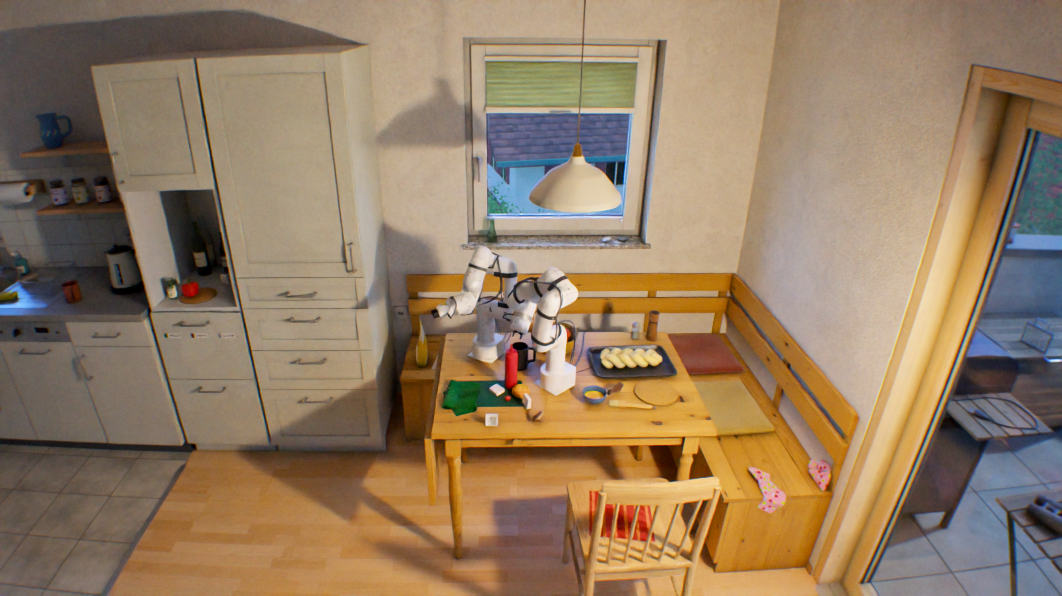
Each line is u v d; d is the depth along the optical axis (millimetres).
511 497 2962
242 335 2851
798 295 2683
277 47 2798
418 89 2923
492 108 3060
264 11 2742
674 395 2452
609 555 2021
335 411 3068
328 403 3045
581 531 2191
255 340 2865
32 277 3051
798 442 2647
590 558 2007
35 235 3189
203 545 2644
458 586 2491
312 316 2814
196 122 2404
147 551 2591
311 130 2442
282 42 2808
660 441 2357
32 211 3126
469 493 2985
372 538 2719
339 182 2533
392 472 3117
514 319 2471
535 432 2248
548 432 2248
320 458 3208
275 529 2751
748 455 2574
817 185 2500
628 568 2046
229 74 2325
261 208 2584
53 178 3049
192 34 2773
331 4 2740
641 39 2963
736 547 2470
